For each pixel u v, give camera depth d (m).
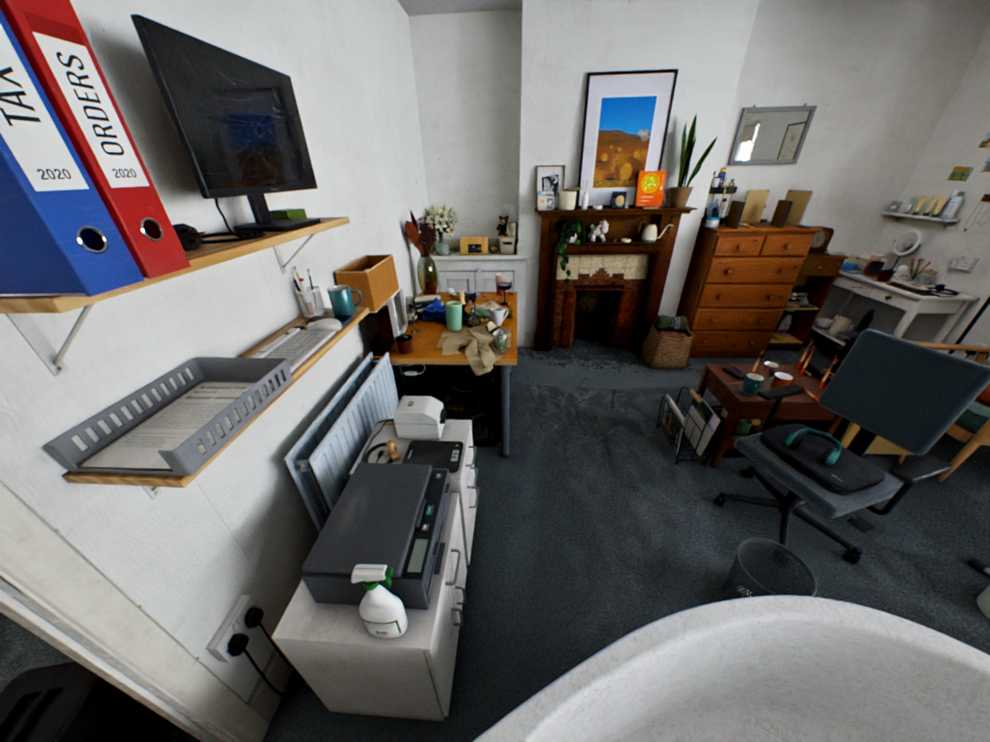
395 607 0.838
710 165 2.704
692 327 3.184
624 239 2.972
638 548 1.681
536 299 3.363
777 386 1.896
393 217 2.314
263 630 1.090
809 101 2.638
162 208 0.527
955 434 1.912
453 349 1.916
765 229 2.714
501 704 1.198
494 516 1.857
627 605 1.462
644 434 2.398
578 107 2.570
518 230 3.265
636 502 1.913
